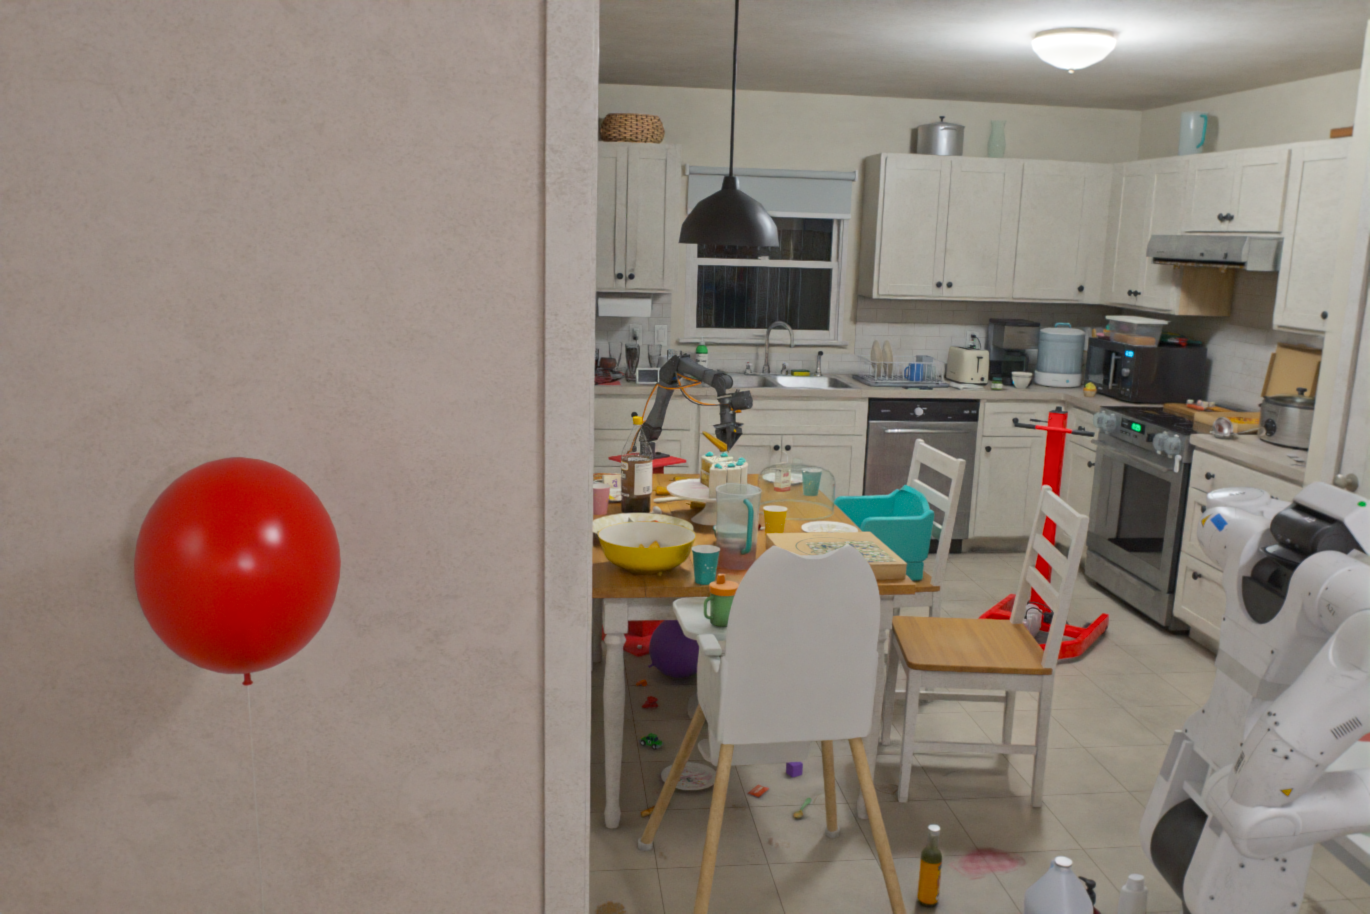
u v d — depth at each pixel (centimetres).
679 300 604.4
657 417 438.6
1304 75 466.2
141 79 137.8
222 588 122.4
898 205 575.9
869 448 571.1
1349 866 183.2
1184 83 504.0
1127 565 506.6
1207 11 349.5
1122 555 511.2
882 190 574.5
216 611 122.8
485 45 141.8
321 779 160.5
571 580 157.4
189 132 139.8
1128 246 568.1
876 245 580.3
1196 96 545.1
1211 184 494.7
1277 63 439.7
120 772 156.6
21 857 157.6
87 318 143.1
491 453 153.2
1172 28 379.2
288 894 163.7
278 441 149.4
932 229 580.8
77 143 138.4
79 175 139.3
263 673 156.0
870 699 249.6
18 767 154.7
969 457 578.7
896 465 574.8
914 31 403.7
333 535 134.3
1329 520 146.3
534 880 168.0
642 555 293.2
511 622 158.8
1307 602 139.3
